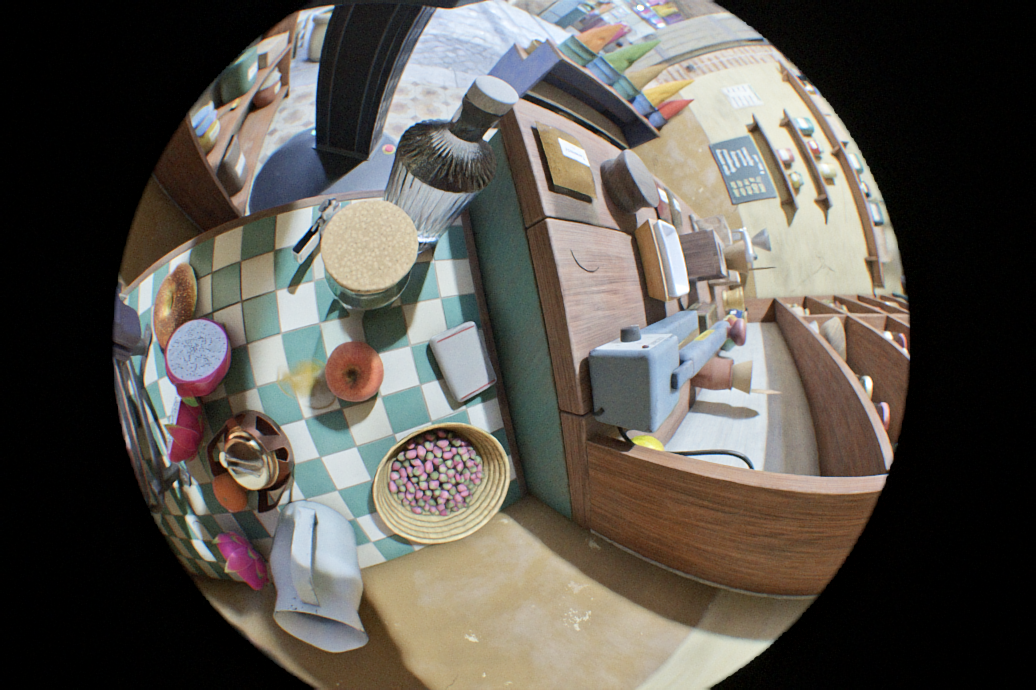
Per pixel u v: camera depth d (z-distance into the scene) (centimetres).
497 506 27.4
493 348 34.2
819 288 58.6
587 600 15.7
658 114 95.4
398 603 16.0
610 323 26.7
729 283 59.5
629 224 30.9
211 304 12.5
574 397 24.3
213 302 12.7
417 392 28.2
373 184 59.7
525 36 133.9
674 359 20.3
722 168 90.5
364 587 17.5
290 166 41.3
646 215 35.3
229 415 13.9
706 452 16.9
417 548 26.3
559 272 22.2
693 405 49.9
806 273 65.5
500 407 34.8
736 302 83.2
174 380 5.5
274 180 39.0
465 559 25.0
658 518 17.2
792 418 25.8
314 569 9.9
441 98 91.8
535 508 34.3
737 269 37.8
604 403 22.1
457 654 9.4
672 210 43.0
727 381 39.1
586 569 20.4
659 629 8.3
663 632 7.6
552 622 13.6
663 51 60.3
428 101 87.8
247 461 11.8
